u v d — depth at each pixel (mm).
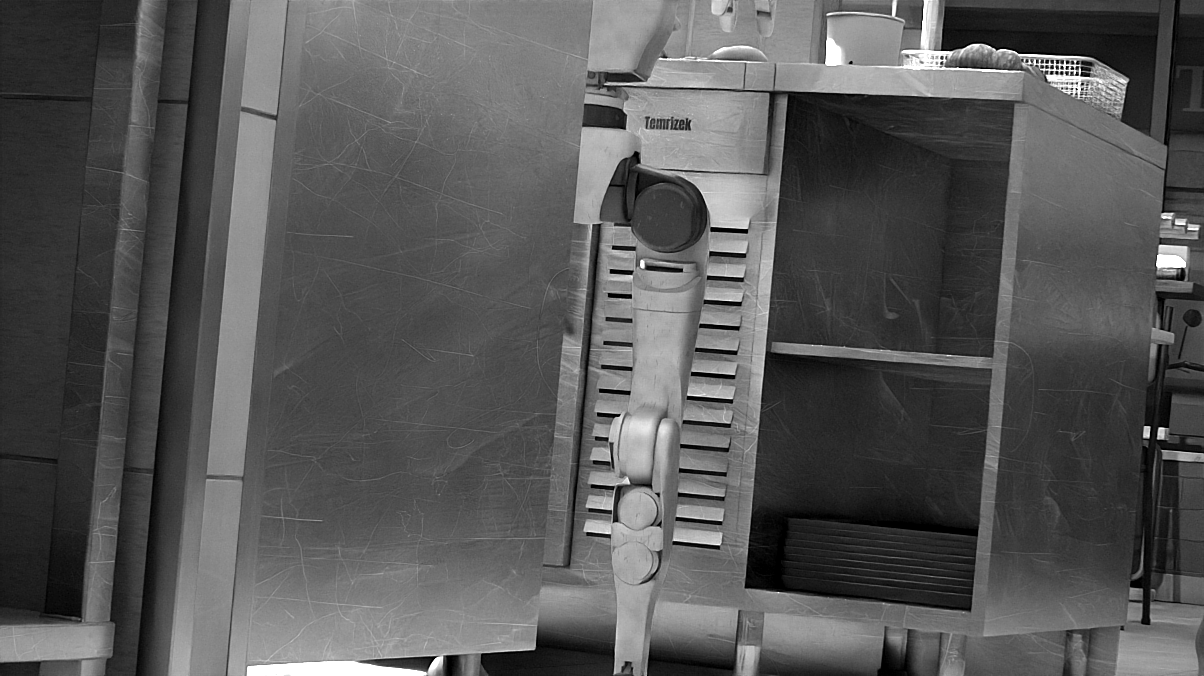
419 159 2804
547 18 3025
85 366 2398
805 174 4341
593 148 3997
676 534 4284
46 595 2401
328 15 2634
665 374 4034
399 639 2835
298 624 2662
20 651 2304
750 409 4253
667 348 4023
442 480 2891
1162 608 9118
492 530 2995
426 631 2883
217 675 2507
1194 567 9631
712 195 4296
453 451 2908
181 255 2453
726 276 4271
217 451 2484
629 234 4345
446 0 2829
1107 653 4752
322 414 2675
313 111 2623
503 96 2950
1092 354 4490
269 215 2528
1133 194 4640
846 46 4246
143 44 2404
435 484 2879
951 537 4210
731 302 4273
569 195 3101
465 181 2891
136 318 2424
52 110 2517
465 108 2880
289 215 2599
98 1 2504
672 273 4021
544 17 3019
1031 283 4181
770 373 4272
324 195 2651
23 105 2529
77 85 2508
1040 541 4311
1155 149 4743
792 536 4308
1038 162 4172
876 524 4683
